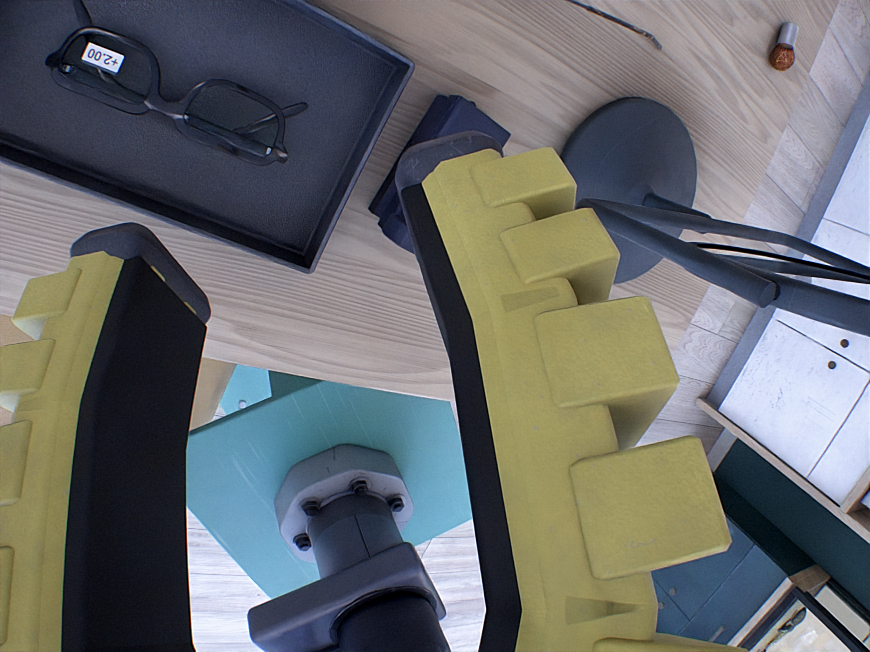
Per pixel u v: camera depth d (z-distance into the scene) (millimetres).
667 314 461
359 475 535
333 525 501
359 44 249
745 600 1617
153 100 204
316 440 547
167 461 58
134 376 54
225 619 1447
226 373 603
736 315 1832
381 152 288
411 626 401
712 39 344
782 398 1670
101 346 51
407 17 257
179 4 205
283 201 273
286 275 297
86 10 187
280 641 404
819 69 1453
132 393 54
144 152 229
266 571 607
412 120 286
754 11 347
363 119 271
